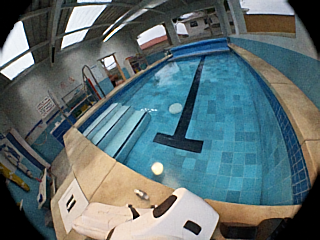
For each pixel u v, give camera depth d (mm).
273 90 432
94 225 64
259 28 2098
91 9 1431
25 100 1567
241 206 154
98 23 2407
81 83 3534
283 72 449
